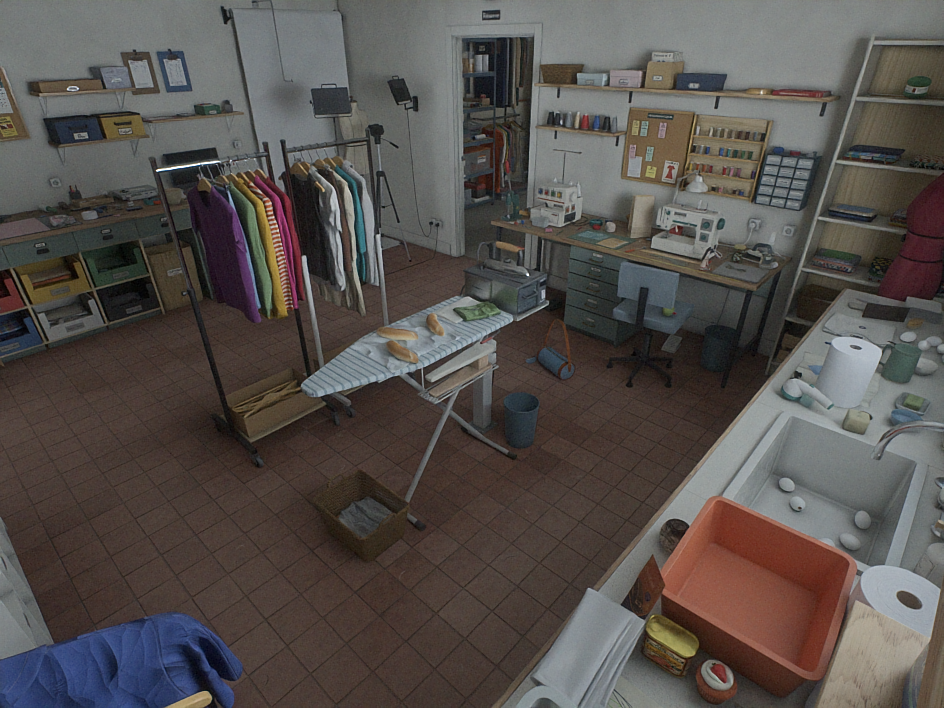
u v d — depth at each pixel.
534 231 4.154
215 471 2.958
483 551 2.481
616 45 3.890
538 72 4.379
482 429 3.252
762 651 0.996
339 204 2.814
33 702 0.617
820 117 3.240
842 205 3.213
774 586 1.266
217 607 2.239
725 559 1.334
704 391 3.603
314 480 2.893
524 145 8.659
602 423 3.308
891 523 1.530
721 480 1.581
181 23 4.702
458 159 5.403
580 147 4.397
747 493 1.677
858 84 2.818
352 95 6.043
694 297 4.230
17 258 3.788
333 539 2.547
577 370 3.845
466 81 7.254
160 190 2.353
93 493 2.815
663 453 3.064
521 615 2.201
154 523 2.637
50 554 2.476
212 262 2.820
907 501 1.479
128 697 0.715
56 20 4.099
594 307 4.081
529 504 2.733
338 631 2.146
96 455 3.078
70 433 3.255
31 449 3.128
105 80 4.230
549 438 3.188
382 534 2.391
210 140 5.213
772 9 3.194
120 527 2.615
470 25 4.654
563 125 4.381
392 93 5.087
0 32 3.898
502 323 2.493
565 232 4.121
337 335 4.331
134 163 4.815
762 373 3.796
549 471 2.946
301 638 2.121
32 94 4.087
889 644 0.657
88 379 3.785
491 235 6.554
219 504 2.744
